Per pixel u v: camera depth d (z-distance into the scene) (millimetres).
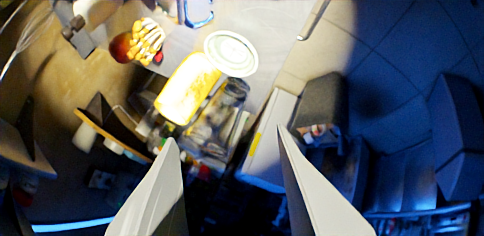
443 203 696
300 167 72
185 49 331
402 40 687
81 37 380
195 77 296
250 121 2481
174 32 295
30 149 204
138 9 260
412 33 605
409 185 1102
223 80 379
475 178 256
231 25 243
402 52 748
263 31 232
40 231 254
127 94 844
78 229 572
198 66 302
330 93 1078
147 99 885
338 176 1640
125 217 58
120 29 334
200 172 1664
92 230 725
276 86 1628
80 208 607
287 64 1339
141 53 285
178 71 296
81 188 616
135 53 278
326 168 1824
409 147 1414
